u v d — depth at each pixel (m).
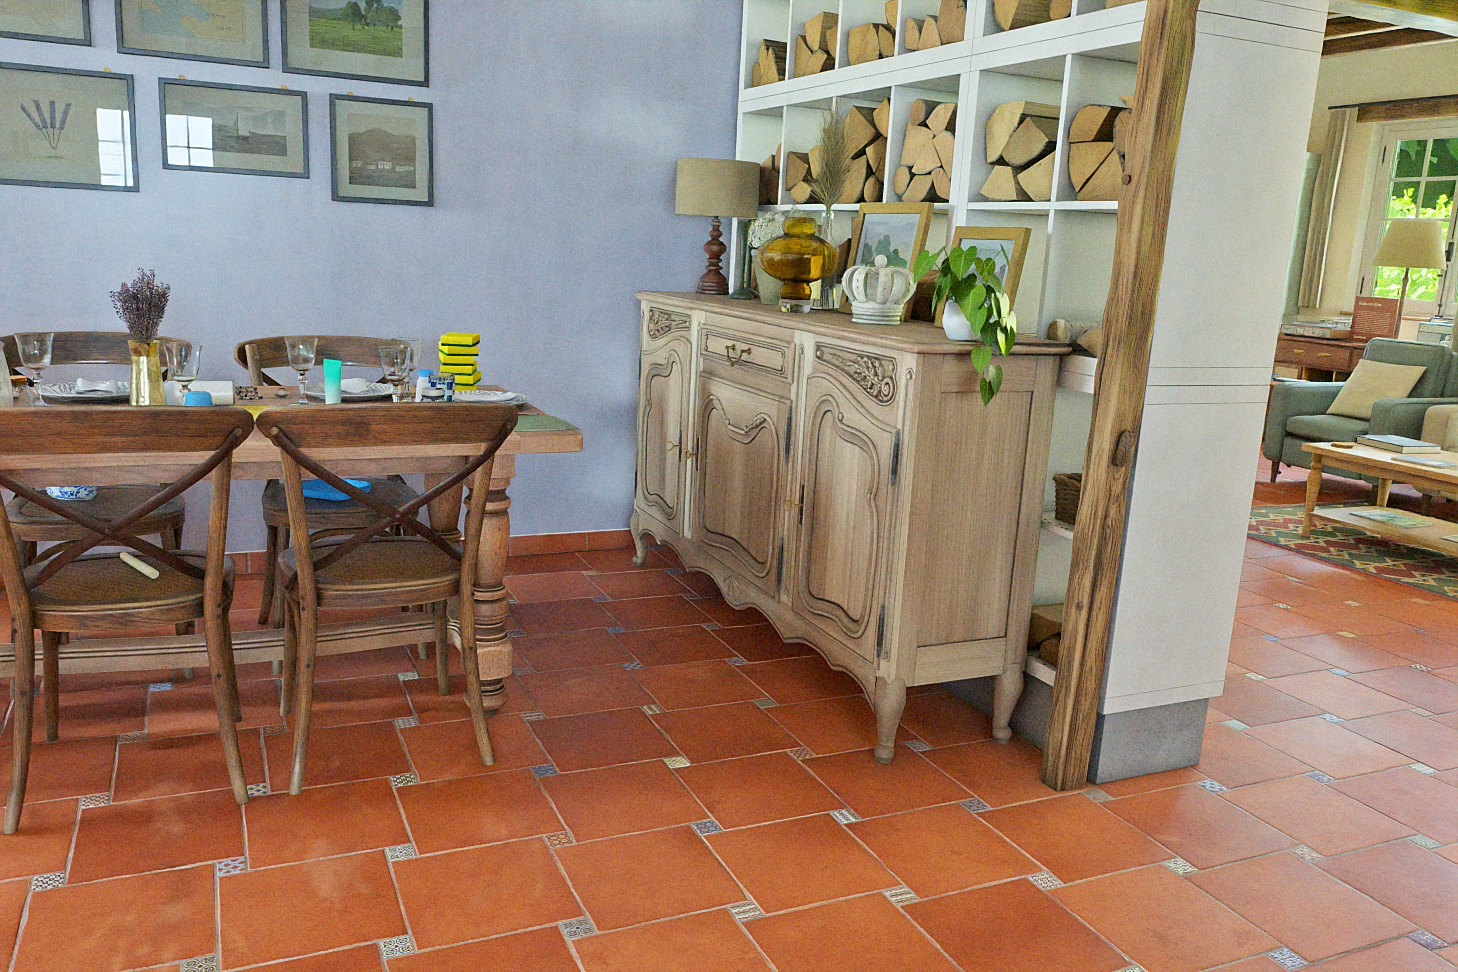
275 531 3.224
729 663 3.451
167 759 2.657
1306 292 8.543
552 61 4.115
